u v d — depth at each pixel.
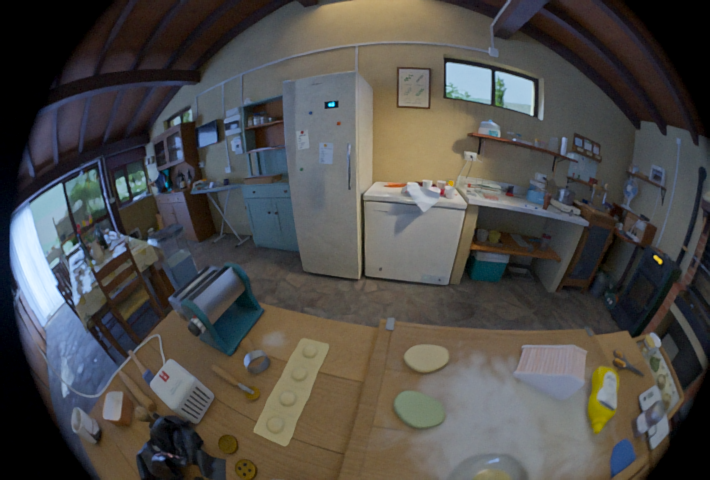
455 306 1.684
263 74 1.701
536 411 0.272
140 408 0.172
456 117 1.652
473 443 0.252
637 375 0.201
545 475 0.137
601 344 0.372
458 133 1.729
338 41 1.431
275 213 2.177
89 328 0.556
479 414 0.303
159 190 2.755
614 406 0.154
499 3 0.727
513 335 0.470
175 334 0.454
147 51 0.628
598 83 0.805
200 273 0.514
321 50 1.496
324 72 1.641
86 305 0.478
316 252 1.909
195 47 1.216
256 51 1.533
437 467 0.223
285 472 0.220
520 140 1.493
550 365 0.316
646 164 0.813
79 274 0.616
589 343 0.375
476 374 0.388
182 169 2.573
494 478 0.157
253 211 2.278
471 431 0.275
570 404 0.250
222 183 2.570
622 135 0.993
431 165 1.955
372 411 0.334
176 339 0.439
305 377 0.411
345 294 1.843
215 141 2.123
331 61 1.567
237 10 0.973
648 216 0.925
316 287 1.920
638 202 1.081
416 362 0.421
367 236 1.797
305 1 1.073
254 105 1.849
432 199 1.516
